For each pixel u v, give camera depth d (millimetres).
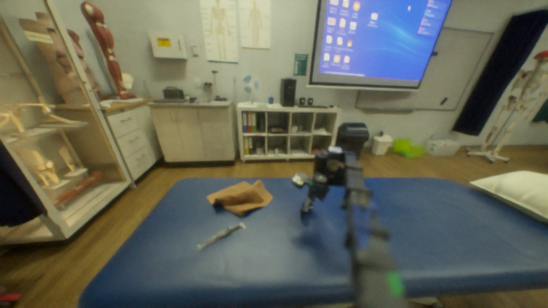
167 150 2241
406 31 2244
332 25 1914
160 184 2039
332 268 551
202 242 613
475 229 732
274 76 2477
